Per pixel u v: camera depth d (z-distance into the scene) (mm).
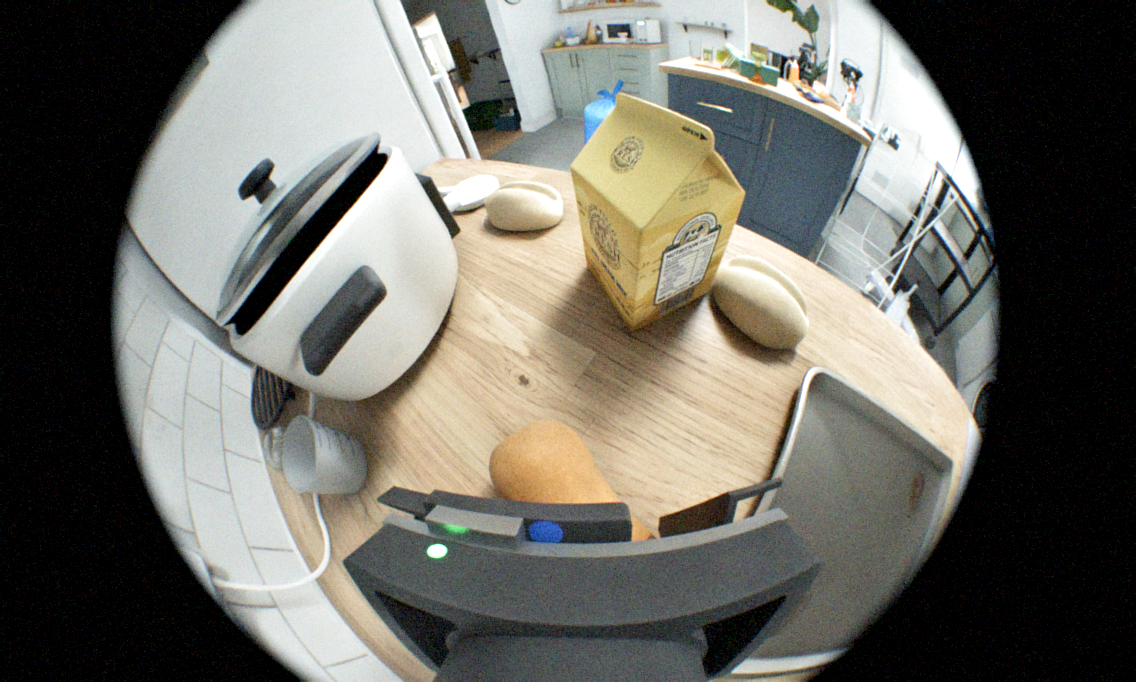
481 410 197
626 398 182
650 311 190
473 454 180
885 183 1007
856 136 420
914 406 87
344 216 122
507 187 284
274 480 178
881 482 76
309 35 129
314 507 161
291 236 97
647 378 186
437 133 474
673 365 187
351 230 125
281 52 110
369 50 244
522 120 2553
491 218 293
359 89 286
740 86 663
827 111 486
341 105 279
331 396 177
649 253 135
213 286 201
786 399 151
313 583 104
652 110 111
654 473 152
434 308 210
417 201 184
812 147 645
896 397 105
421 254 187
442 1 1569
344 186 120
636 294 163
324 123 273
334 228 118
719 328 193
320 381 153
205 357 178
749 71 635
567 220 288
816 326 170
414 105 394
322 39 156
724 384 170
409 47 297
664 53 1668
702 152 95
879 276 831
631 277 157
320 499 167
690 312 205
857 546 57
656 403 176
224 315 83
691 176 110
